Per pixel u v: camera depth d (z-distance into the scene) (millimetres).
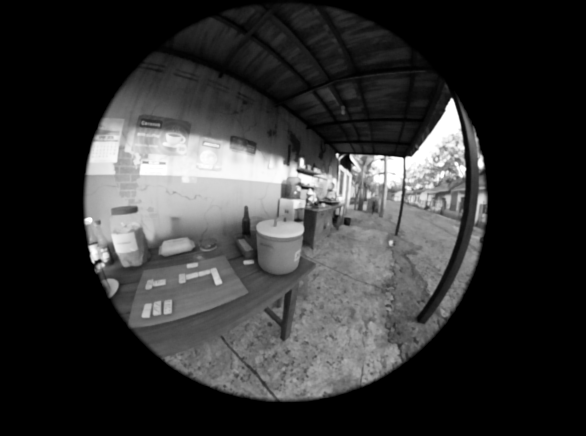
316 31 409
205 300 243
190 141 933
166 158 793
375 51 423
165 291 216
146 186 685
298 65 840
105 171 362
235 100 1174
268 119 1612
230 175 1338
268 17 283
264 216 1814
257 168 1615
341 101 1266
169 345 86
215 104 1016
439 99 463
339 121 1815
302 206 1913
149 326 98
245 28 396
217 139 1140
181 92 708
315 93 1248
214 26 305
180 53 448
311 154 2627
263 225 471
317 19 297
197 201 1083
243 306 262
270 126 1663
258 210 1715
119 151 437
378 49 389
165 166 798
